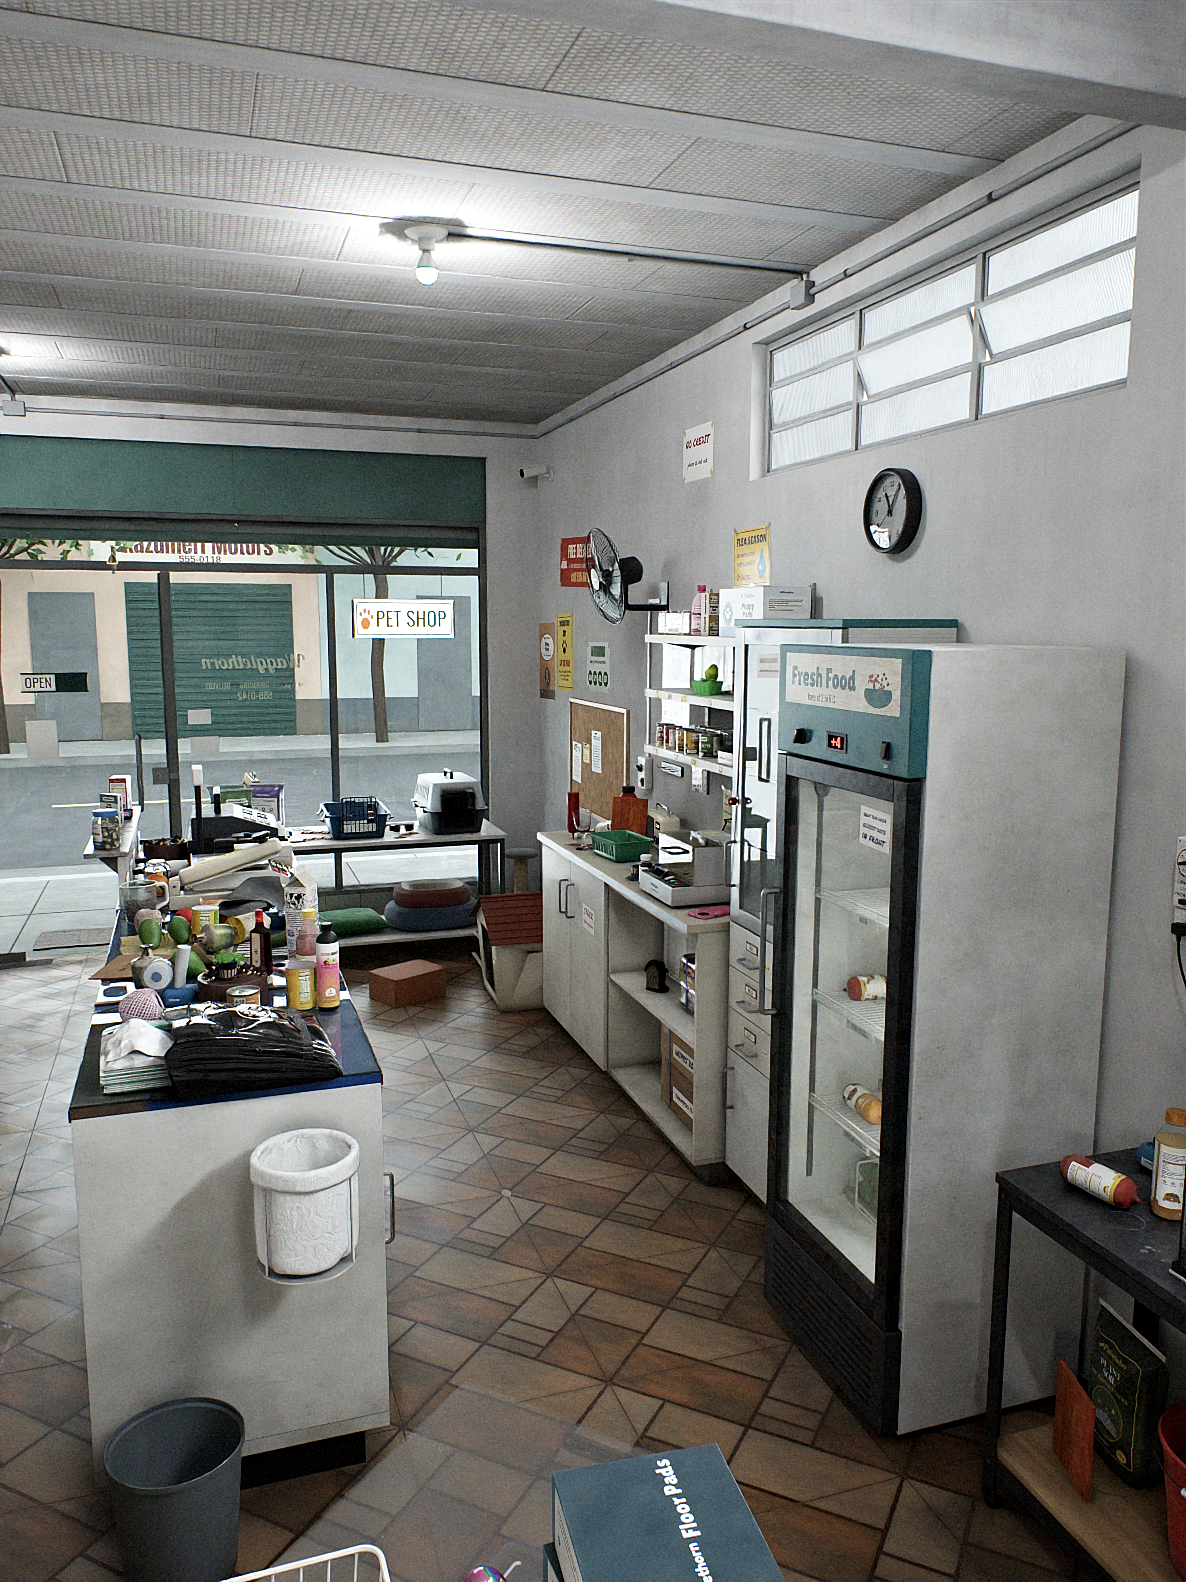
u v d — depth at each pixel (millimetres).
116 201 3189
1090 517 2676
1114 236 2660
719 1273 3380
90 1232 2327
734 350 4357
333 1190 2254
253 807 6376
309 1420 2530
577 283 3967
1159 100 2125
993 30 1973
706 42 1917
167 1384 2419
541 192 3122
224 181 3049
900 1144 2543
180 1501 2176
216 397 6029
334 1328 2519
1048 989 2614
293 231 3442
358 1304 2529
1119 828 2634
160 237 3499
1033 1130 2655
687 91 2522
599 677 5963
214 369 5339
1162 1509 2298
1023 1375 2747
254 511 6430
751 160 2900
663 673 5149
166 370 5361
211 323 4505
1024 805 2524
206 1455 2409
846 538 3673
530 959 5602
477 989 5970
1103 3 2033
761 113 2631
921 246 3237
